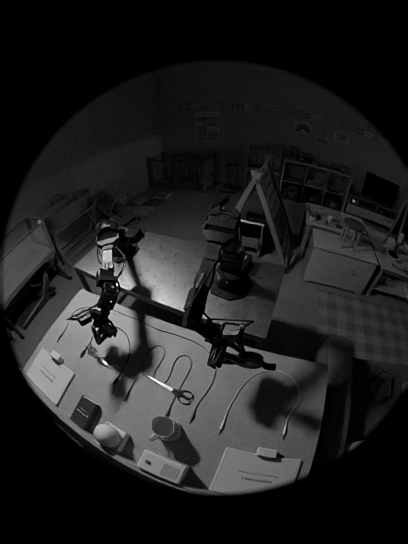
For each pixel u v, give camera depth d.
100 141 2.342
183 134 3.567
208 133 3.433
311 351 1.539
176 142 3.722
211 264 0.614
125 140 2.820
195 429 0.559
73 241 2.511
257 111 2.894
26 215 1.641
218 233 0.634
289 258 2.374
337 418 0.648
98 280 0.662
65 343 0.742
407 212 1.709
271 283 1.037
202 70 2.514
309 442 0.505
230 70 2.422
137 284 1.014
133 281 1.029
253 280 1.049
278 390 0.659
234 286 0.963
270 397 0.641
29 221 1.667
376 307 1.838
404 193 2.735
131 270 1.087
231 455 0.487
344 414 0.655
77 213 2.080
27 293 1.759
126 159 3.037
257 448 0.509
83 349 0.736
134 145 3.076
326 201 3.277
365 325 1.686
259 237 2.404
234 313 0.905
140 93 2.551
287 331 1.684
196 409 0.611
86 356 0.715
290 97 2.519
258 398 0.641
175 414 0.594
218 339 0.571
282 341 1.617
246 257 1.090
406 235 1.990
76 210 2.042
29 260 1.446
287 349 1.563
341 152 2.865
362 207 3.058
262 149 3.314
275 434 0.542
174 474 0.382
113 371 0.686
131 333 0.814
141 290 0.987
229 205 3.319
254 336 0.832
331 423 0.635
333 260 1.828
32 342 1.429
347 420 0.632
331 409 0.681
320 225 2.017
